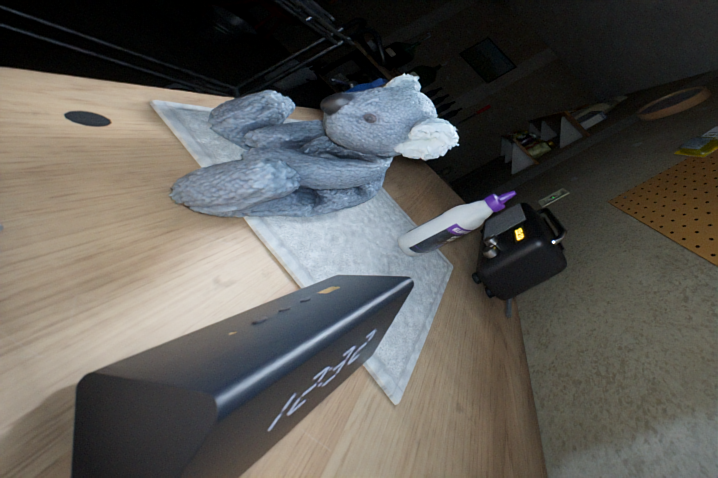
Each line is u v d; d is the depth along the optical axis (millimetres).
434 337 256
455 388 230
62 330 105
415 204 457
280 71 1939
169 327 128
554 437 263
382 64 1244
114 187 152
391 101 225
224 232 180
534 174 1304
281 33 2784
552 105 2852
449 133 226
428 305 280
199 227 171
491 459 206
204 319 140
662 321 315
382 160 260
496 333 347
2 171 124
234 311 152
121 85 203
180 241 157
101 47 1100
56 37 985
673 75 1693
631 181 697
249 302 161
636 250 449
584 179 888
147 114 202
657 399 249
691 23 1318
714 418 219
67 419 93
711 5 1175
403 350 215
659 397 250
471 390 242
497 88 2837
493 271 396
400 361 205
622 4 1573
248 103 235
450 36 2803
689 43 1416
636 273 403
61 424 91
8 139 134
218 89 1186
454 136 228
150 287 133
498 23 2801
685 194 493
